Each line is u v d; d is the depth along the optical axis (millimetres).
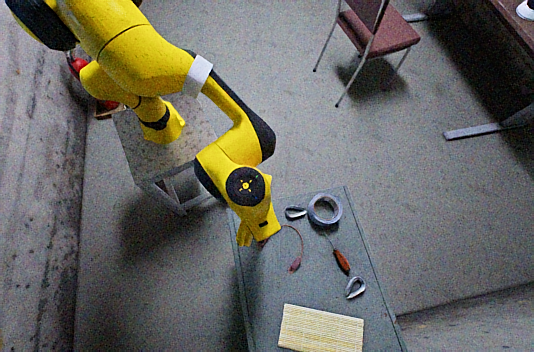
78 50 1882
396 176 1671
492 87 1972
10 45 1266
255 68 2022
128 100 764
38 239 1208
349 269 750
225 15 2260
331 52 2098
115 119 1068
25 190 1189
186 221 1540
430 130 1812
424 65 2053
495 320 1011
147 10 2274
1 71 1185
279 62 2049
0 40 1213
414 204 1597
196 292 1389
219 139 466
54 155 1422
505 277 1436
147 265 1440
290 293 743
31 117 1310
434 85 1973
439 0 2108
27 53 1369
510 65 1951
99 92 697
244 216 455
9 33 1274
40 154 1322
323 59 2067
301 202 851
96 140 1752
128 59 358
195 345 1294
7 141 1145
